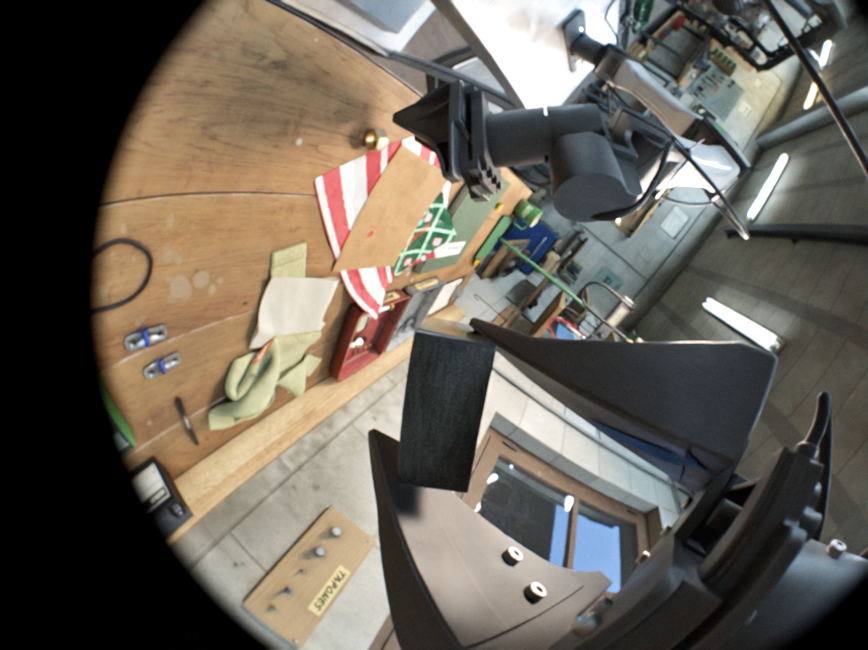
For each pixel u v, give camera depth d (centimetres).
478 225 74.5
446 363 5.8
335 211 27.2
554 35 34.7
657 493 93.3
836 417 58.2
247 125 9.9
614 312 100.6
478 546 5.2
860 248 77.5
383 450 6.3
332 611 11.7
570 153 17.5
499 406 89.0
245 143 10.8
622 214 19.5
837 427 54.7
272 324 25.6
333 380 51.5
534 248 254.6
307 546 19.3
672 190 334.2
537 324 150.3
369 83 18.2
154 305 6.4
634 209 19.4
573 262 367.9
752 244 218.0
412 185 38.4
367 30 47.2
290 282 25.6
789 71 211.4
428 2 52.9
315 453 36.1
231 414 18.1
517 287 215.7
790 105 228.7
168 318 8.5
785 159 203.8
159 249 6.1
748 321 160.6
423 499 5.6
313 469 33.1
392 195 35.8
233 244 15.0
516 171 29.6
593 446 100.8
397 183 34.9
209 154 7.9
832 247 105.9
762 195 231.4
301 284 28.0
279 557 13.9
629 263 368.3
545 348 6.0
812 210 139.4
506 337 6.8
